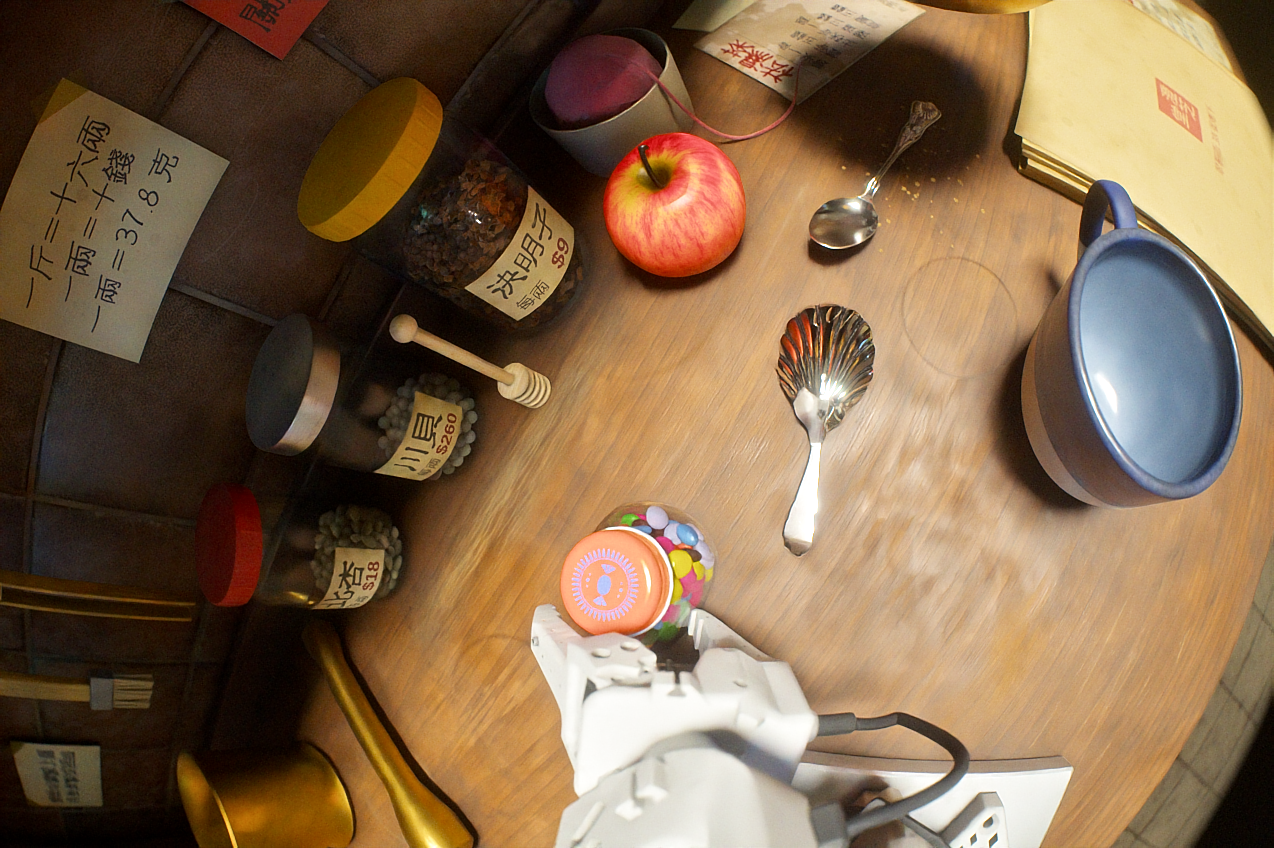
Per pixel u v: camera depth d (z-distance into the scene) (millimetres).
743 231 248
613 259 289
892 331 197
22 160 121
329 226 190
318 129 234
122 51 134
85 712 256
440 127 186
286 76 204
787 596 200
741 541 217
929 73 195
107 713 275
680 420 247
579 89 245
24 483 185
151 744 323
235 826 218
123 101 150
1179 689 64
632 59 236
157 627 294
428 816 238
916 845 75
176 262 211
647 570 174
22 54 92
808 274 225
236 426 287
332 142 209
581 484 269
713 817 72
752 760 111
